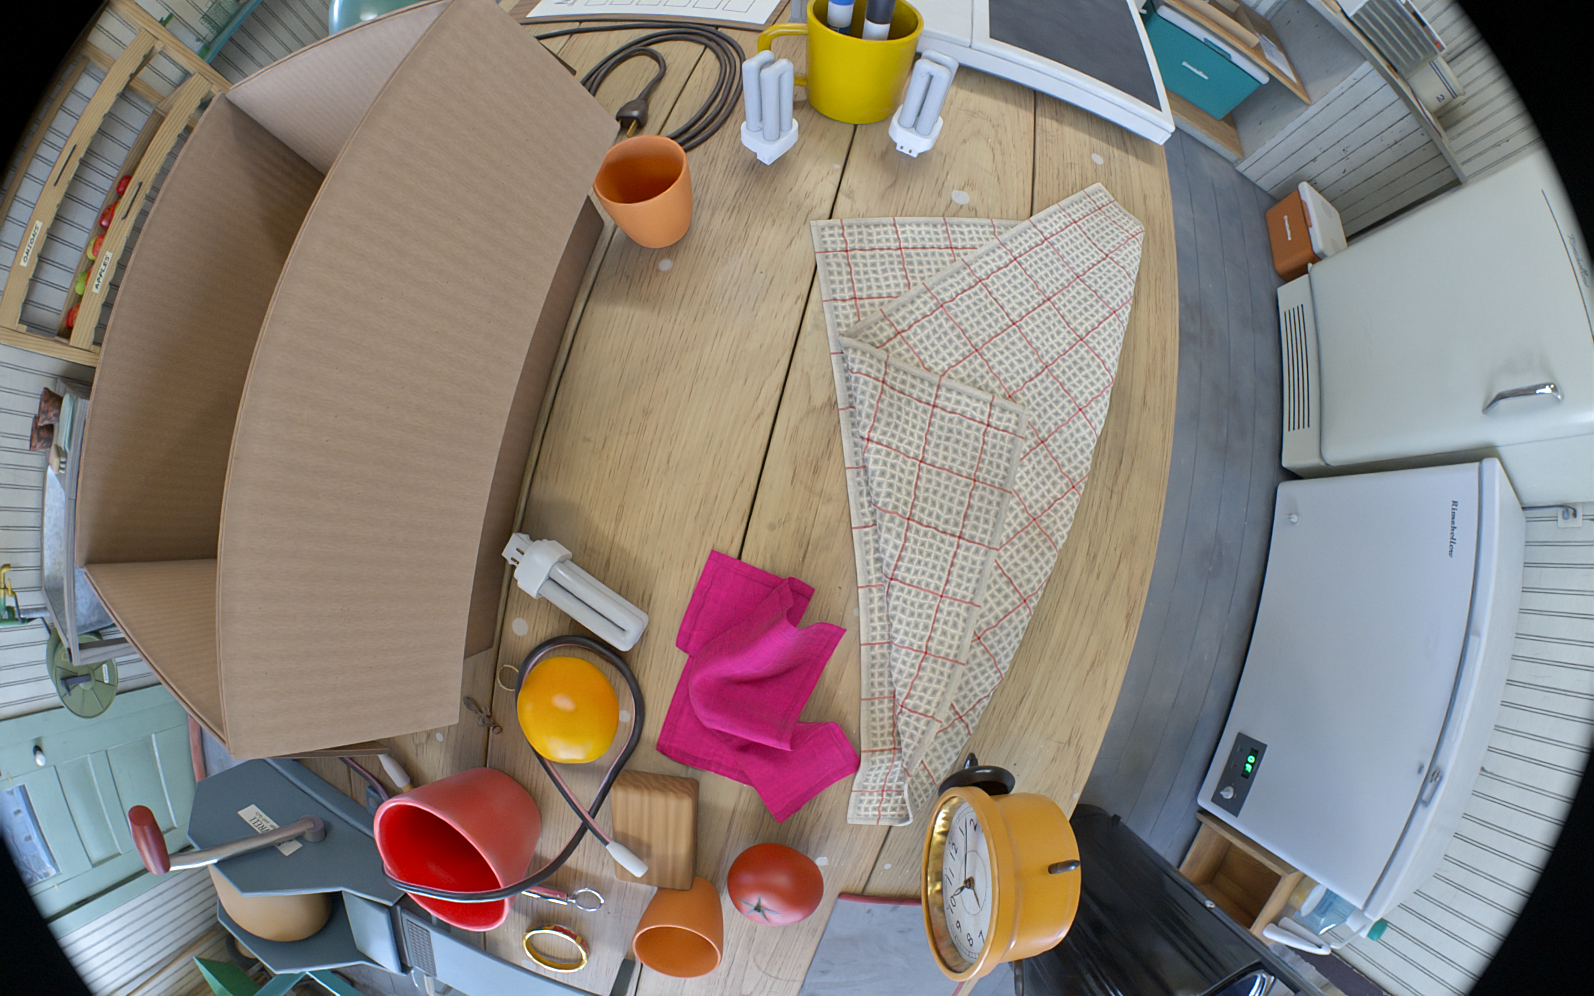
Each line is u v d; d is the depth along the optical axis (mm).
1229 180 1217
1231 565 1172
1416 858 293
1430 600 506
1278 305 1190
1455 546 449
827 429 337
